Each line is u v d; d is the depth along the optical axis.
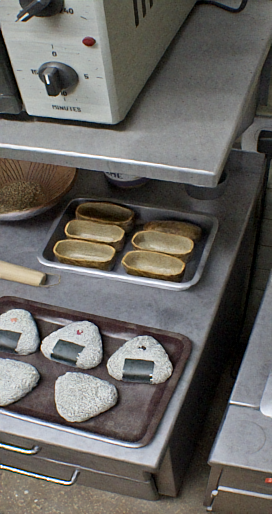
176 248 0.926
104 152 0.563
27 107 0.562
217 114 0.587
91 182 1.030
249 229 1.123
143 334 0.840
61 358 0.807
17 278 0.897
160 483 1.214
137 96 0.609
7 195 1.003
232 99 0.599
